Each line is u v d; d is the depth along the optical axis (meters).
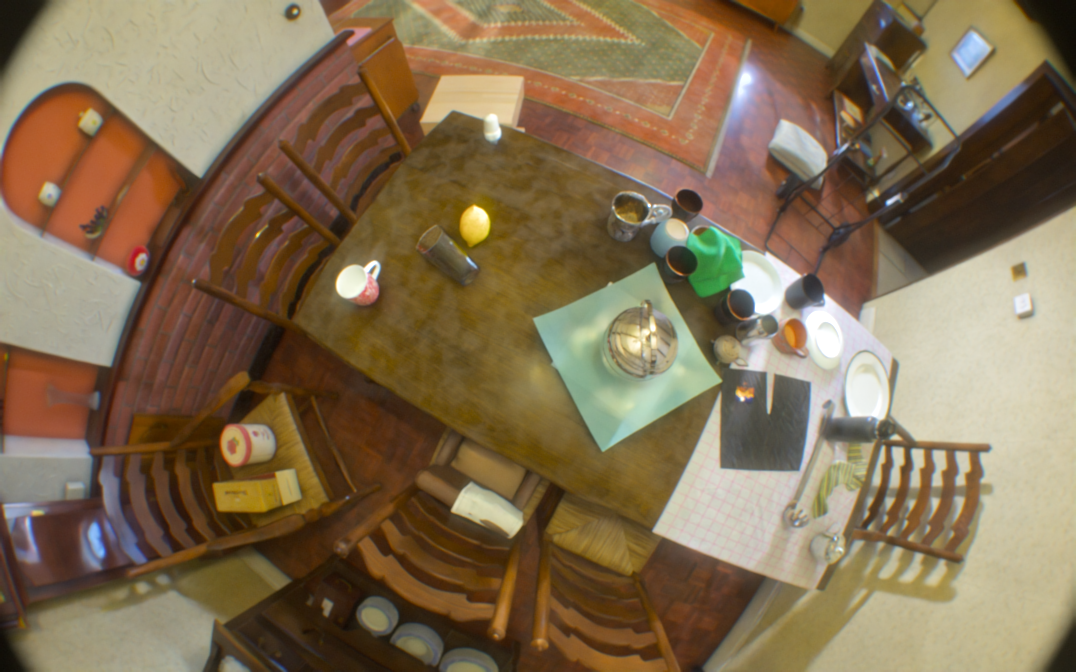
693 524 0.725
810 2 1.755
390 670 0.804
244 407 1.458
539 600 0.647
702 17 2.186
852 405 0.761
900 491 0.800
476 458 0.950
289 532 0.776
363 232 0.853
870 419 0.601
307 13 0.701
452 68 1.924
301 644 0.694
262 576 1.216
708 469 0.750
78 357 0.486
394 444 1.487
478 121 0.925
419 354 0.795
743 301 0.763
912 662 0.358
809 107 1.981
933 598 0.455
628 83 1.904
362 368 0.787
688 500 0.737
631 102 1.864
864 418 0.619
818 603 0.957
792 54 2.167
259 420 1.053
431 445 1.490
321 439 1.483
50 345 0.357
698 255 0.788
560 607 0.671
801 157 1.664
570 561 0.939
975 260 0.750
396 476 1.461
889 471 0.891
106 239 0.536
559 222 0.859
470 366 0.791
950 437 0.725
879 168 1.678
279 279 1.385
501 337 0.803
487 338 0.803
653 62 1.968
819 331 0.800
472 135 0.914
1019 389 0.421
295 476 1.015
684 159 1.781
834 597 0.899
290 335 1.574
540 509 1.310
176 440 0.782
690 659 1.279
